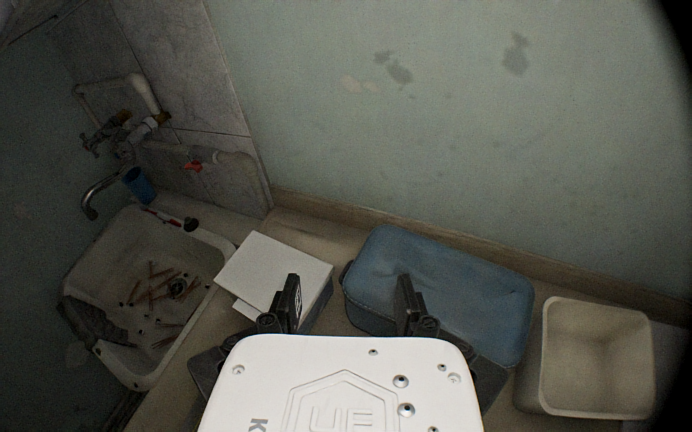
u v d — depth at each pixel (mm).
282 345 111
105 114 665
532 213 285
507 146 251
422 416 70
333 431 71
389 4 215
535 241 309
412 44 234
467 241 372
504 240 343
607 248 234
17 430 570
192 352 410
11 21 272
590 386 206
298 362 101
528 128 222
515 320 225
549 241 294
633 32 93
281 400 85
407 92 277
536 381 206
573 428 187
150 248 899
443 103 263
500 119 236
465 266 281
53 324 705
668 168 125
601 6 102
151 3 325
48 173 629
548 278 318
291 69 330
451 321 249
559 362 248
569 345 255
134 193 767
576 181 219
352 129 356
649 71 100
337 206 476
